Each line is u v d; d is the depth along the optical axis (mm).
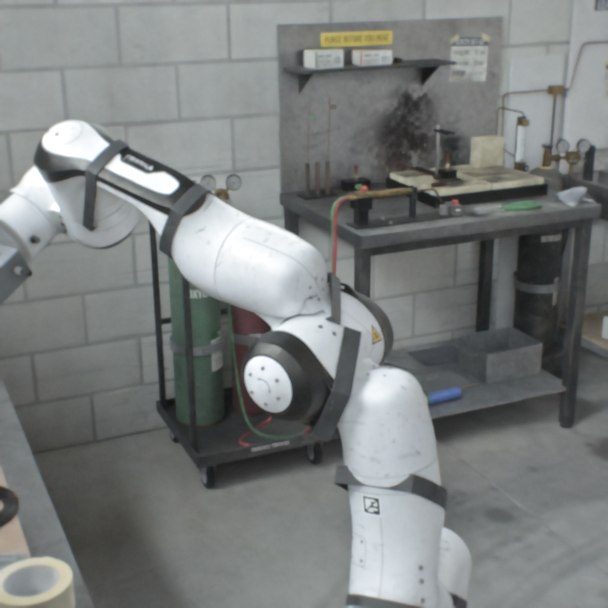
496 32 3989
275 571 3012
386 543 1141
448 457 3688
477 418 3998
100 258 3616
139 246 3662
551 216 3523
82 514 3329
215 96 3611
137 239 3651
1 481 1819
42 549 1616
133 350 3777
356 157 3897
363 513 1151
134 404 3848
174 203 1188
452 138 4053
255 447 3422
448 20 3884
